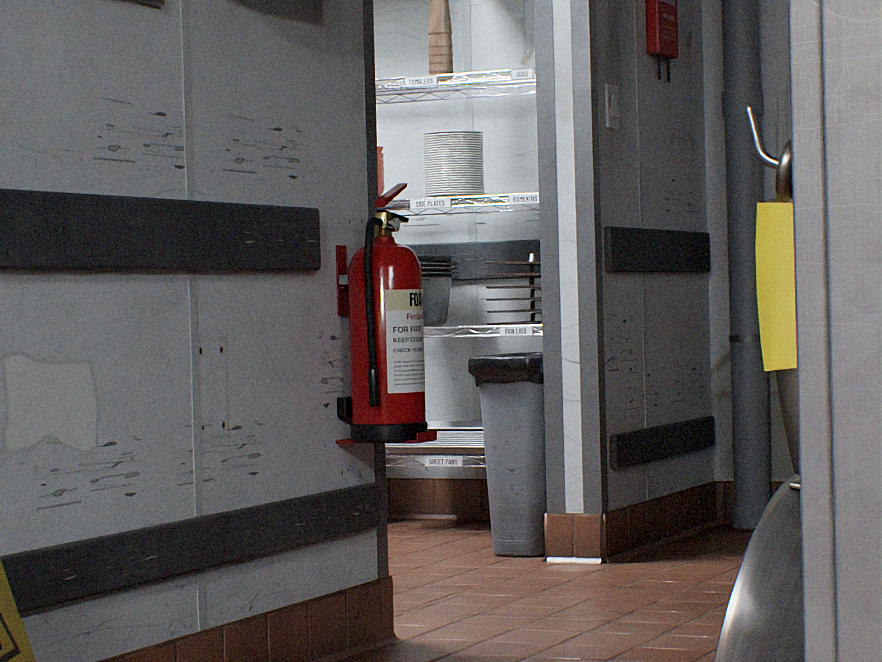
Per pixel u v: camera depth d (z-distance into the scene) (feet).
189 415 12.454
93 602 11.516
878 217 3.354
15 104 10.959
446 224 22.814
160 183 12.214
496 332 22.403
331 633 13.946
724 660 3.609
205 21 12.706
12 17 10.949
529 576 17.973
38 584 10.936
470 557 19.410
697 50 21.484
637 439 19.383
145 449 12.016
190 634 12.381
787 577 3.661
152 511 12.071
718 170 21.609
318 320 13.943
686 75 21.141
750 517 21.104
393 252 13.929
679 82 20.934
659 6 19.999
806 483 3.410
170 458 12.256
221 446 12.781
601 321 18.782
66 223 11.225
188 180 12.476
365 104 14.620
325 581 13.962
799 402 3.412
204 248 12.502
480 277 22.593
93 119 11.605
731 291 21.197
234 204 12.837
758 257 3.889
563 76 18.755
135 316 11.949
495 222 22.589
